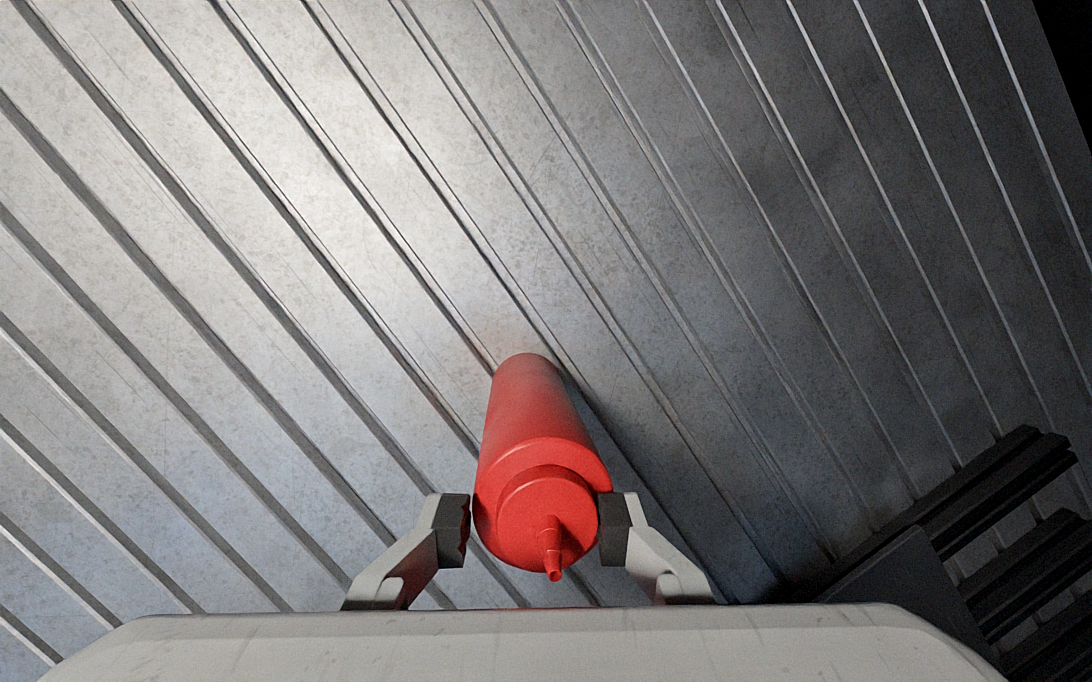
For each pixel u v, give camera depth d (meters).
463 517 0.125
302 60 0.254
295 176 0.262
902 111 0.309
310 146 0.261
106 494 0.272
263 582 0.299
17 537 0.271
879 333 0.327
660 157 0.289
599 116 0.280
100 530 0.274
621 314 0.299
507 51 0.279
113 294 0.257
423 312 0.282
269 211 0.262
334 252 0.270
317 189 0.264
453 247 0.279
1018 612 0.343
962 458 0.352
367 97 0.261
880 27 0.296
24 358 0.256
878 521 0.349
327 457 0.286
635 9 0.285
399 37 0.259
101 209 0.258
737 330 0.312
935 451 0.348
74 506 0.270
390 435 0.302
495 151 0.286
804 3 0.287
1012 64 0.312
